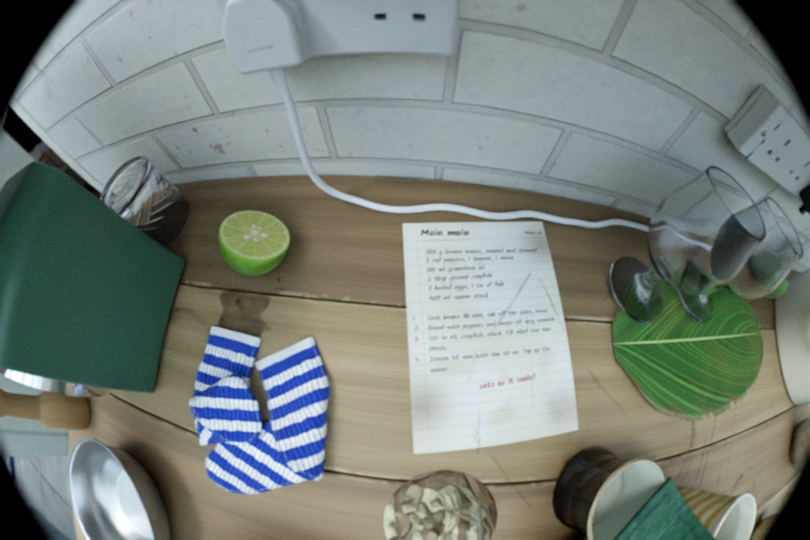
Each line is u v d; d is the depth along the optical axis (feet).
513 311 0.819
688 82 0.401
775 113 0.247
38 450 1.378
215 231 0.928
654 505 0.400
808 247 0.646
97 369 0.485
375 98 0.692
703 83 0.377
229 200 0.976
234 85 0.620
